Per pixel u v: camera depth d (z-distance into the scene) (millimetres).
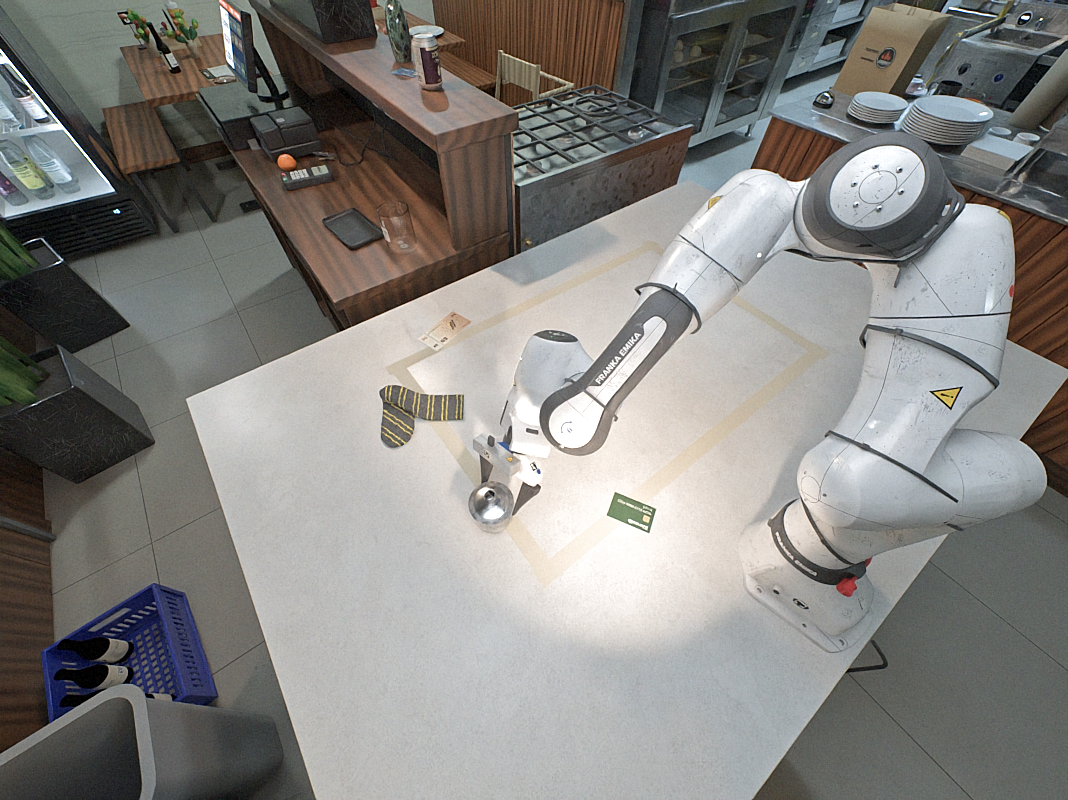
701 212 514
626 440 921
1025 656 1446
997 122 1879
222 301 2484
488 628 702
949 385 430
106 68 2920
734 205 484
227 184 3292
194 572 1582
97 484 1790
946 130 1711
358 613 714
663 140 1743
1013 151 1625
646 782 591
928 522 466
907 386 449
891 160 375
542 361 631
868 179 382
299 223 1374
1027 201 1482
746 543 765
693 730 625
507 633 698
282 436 921
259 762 1143
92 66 2881
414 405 937
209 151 3494
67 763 905
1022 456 467
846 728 1323
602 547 782
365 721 628
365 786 587
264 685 1376
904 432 448
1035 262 1544
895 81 1909
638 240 1375
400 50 1288
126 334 2315
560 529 802
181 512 1719
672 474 873
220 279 2604
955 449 468
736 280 512
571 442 558
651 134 1845
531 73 2503
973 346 418
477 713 635
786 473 877
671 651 684
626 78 2602
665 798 582
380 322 1137
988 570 1610
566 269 1281
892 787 1245
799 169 2010
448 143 1050
